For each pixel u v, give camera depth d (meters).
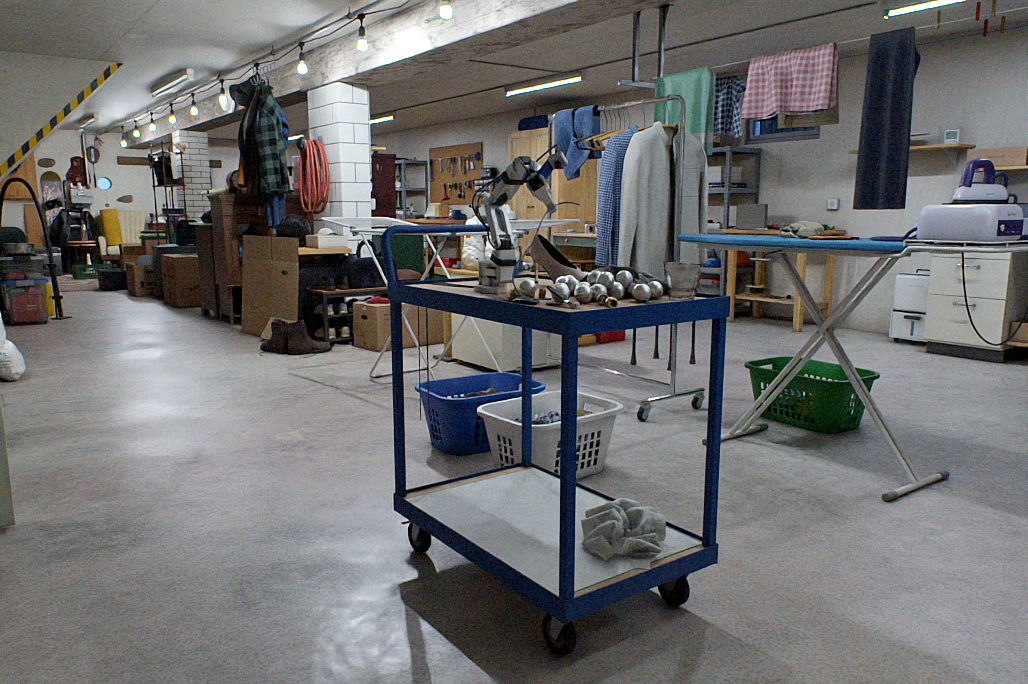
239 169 6.479
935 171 5.963
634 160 3.557
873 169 3.633
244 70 7.258
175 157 9.600
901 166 3.524
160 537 2.419
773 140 7.117
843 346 5.797
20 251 6.729
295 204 6.993
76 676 1.703
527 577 1.759
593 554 1.897
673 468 3.060
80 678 1.695
